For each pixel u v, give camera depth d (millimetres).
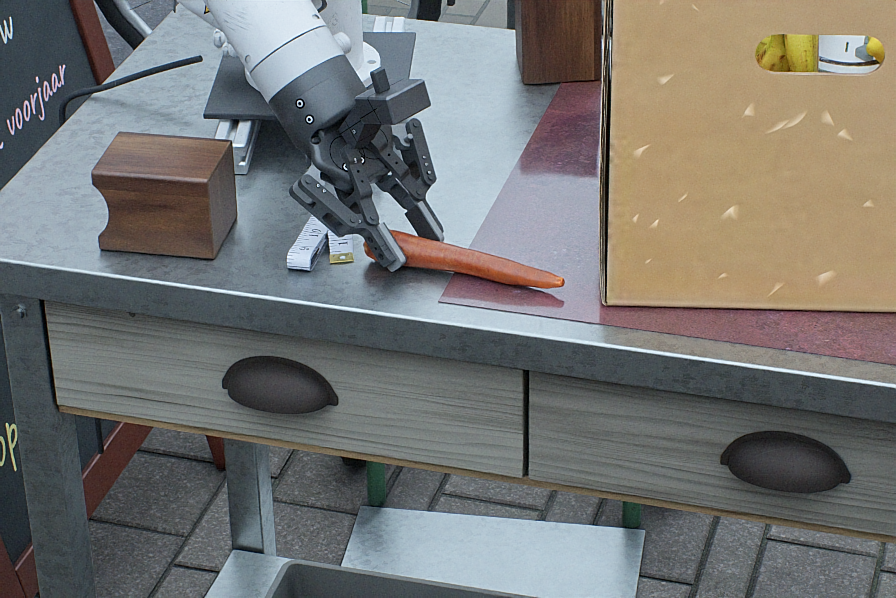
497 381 1841
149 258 1883
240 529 2609
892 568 2893
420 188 1863
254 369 1893
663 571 2894
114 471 2795
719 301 1792
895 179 1724
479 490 3052
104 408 1975
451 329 1791
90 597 2133
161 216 1864
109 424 2807
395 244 1833
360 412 1897
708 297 1790
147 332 1919
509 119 2091
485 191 1973
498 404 1853
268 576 2576
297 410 1884
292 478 3083
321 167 1828
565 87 2144
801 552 2922
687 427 1811
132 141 1899
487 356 1794
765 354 1742
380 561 2912
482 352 1794
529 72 2145
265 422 1932
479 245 1890
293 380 1883
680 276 1782
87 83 2810
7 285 1897
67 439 2032
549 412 1842
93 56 2813
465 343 1794
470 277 1846
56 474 2031
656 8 1666
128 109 2121
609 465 1852
